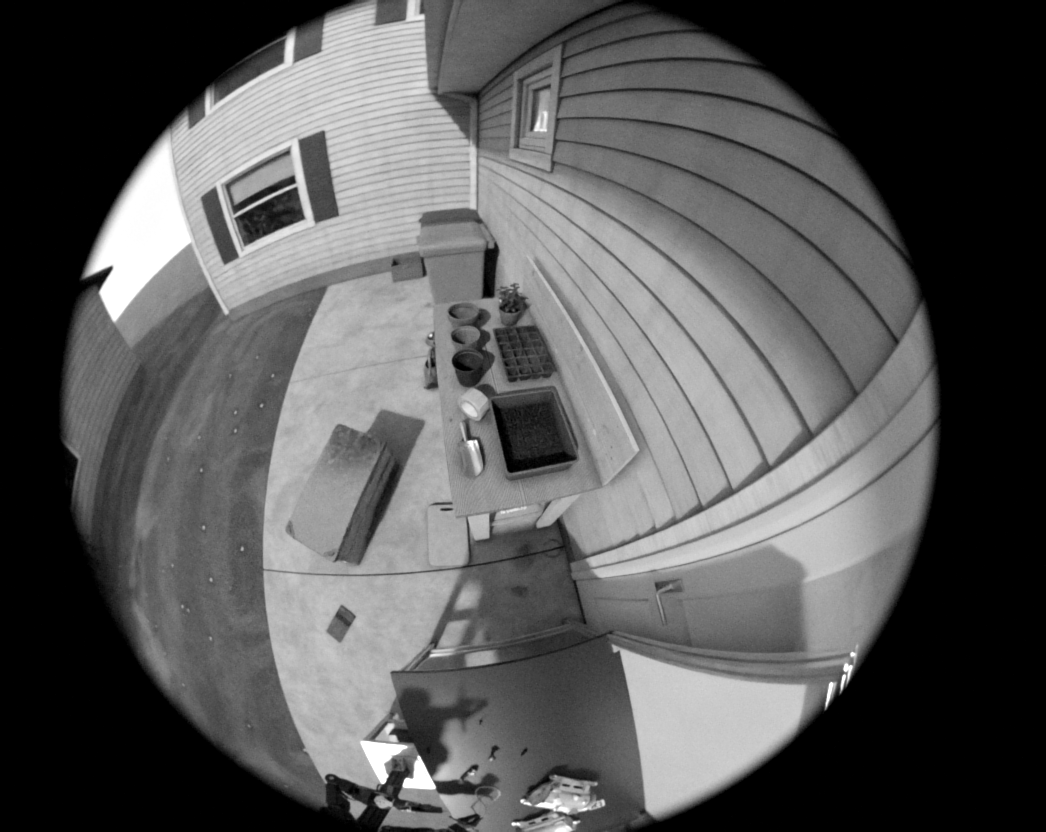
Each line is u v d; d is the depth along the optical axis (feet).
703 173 0.966
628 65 0.734
